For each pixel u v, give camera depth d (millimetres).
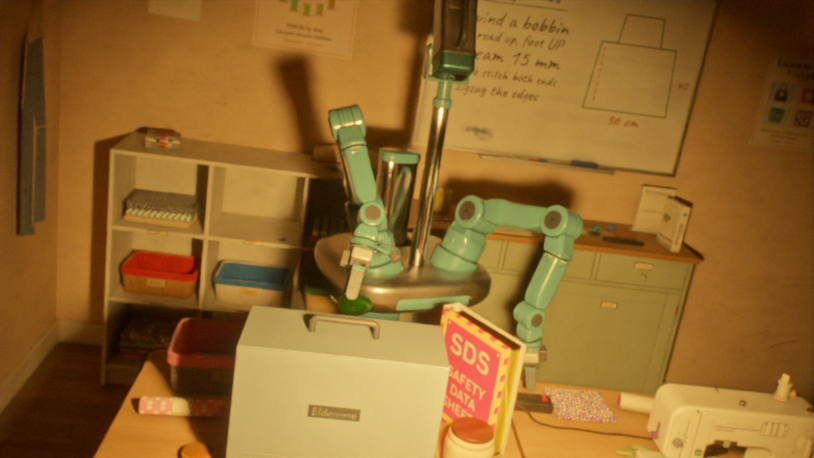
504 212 2411
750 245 3789
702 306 3871
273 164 3271
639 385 3527
